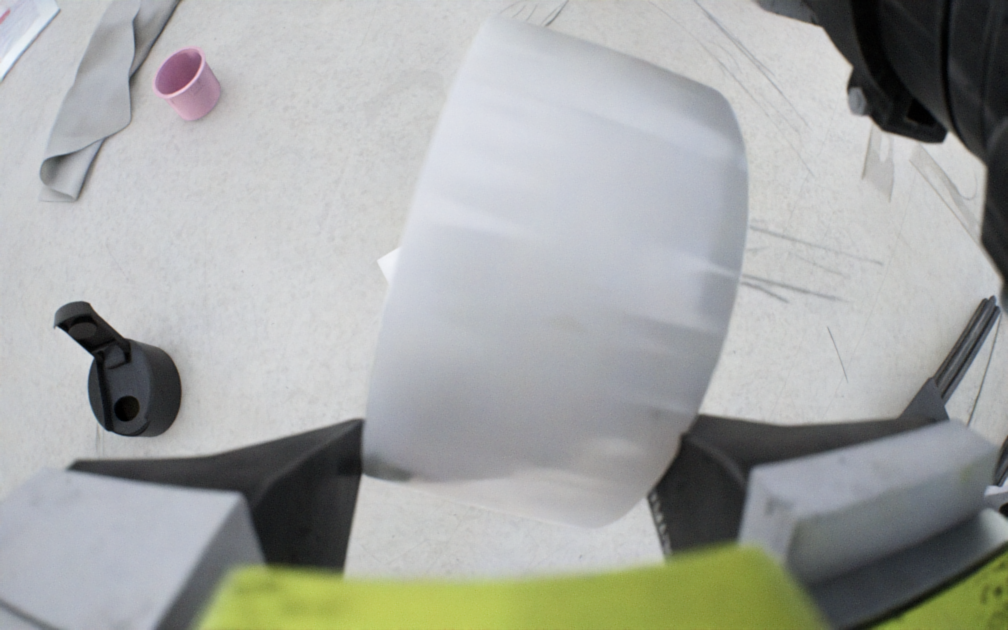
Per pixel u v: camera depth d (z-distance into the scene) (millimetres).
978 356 360
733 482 59
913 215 383
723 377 344
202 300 336
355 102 372
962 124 54
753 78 398
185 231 346
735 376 345
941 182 395
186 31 385
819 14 77
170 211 348
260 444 83
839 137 393
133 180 352
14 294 326
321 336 336
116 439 311
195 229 347
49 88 370
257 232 348
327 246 349
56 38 385
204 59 328
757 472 53
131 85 371
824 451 60
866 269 368
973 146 55
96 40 368
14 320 321
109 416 282
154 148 359
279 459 73
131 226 344
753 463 60
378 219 354
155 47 381
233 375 328
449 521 317
